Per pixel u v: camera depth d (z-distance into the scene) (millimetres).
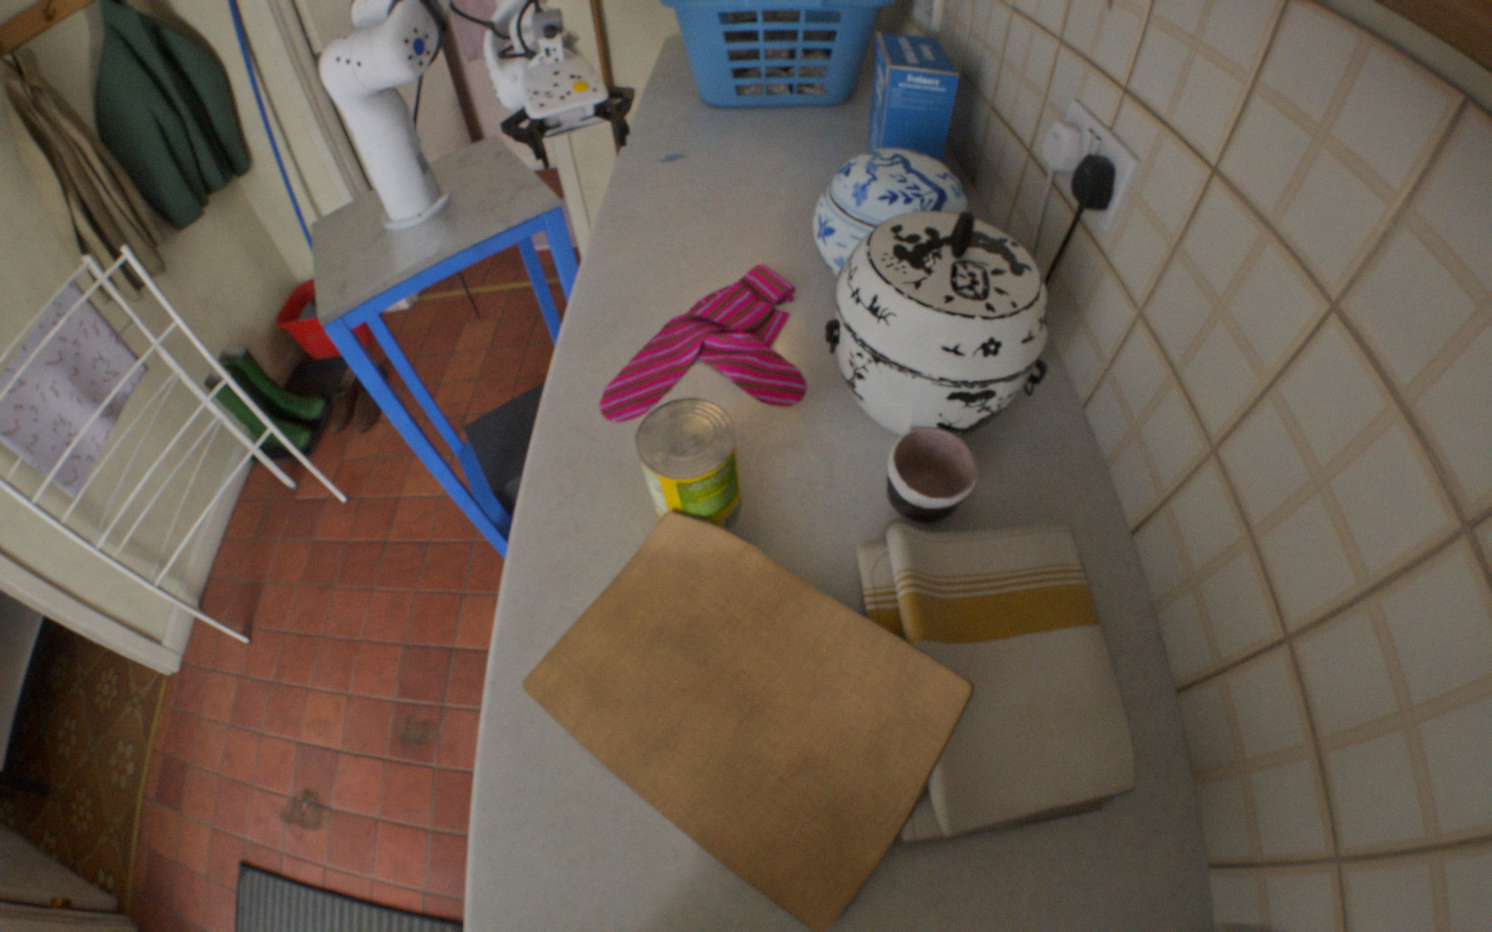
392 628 1366
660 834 368
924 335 409
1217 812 328
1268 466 313
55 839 826
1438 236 156
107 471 1034
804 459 543
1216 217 335
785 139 913
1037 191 621
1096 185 453
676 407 448
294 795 1093
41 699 1084
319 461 1676
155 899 840
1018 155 656
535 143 569
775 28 835
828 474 533
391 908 969
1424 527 185
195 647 1287
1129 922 311
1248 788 301
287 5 1041
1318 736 246
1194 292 377
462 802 1135
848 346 472
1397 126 161
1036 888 335
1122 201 452
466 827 1103
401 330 2017
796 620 444
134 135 909
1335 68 188
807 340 629
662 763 389
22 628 1010
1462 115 118
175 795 1028
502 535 1261
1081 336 567
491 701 419
